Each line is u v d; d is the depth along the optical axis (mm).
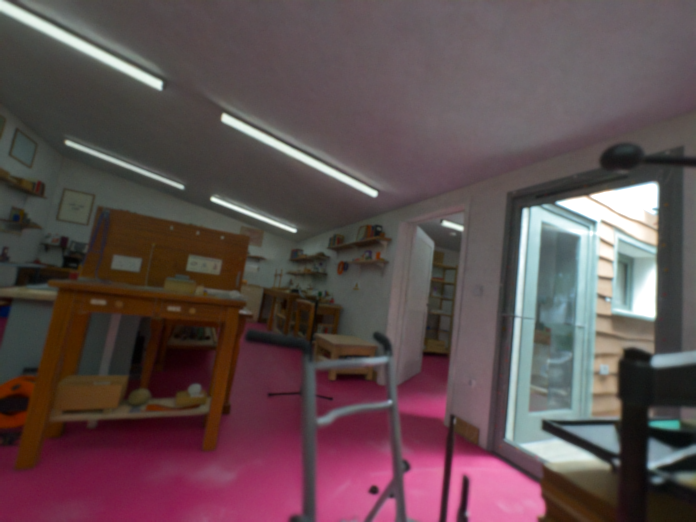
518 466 2015
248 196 5128
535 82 1625
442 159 2545
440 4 1379
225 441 1842
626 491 709
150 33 2059
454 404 2538
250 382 2972
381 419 2509
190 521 1214
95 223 1815
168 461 1574
